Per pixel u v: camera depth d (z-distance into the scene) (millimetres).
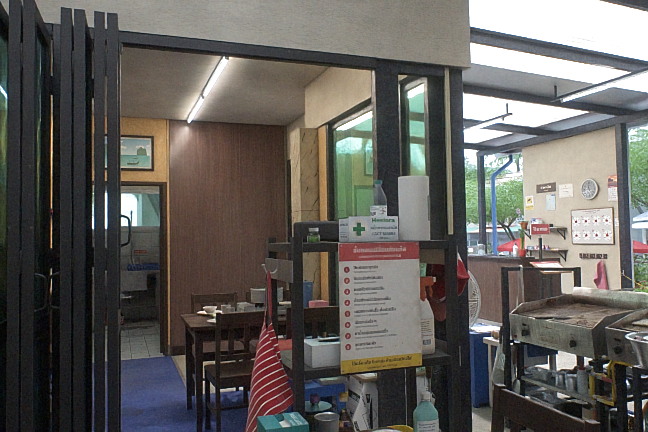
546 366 5737
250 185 7017
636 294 3645
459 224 3322
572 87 6811
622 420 3084
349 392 3386
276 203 7124
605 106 7595
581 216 8439
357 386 3273
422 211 1984
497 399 1766
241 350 4611
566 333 3438
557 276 7699
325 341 1942
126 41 2660
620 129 7644
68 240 2200
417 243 1916
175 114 6457
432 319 1981
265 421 1602
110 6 2643
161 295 6733
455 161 3332
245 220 6975
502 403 1748
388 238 1920
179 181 6718
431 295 2015
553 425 1533
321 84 4962
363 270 1841
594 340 3256
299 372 1753
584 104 7468
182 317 4413
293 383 1764
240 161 6987
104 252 2244
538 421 1590
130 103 5903
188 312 6684
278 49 2921
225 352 4569
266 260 2063
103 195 2252
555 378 3633
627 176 7642
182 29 2755
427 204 2001
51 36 2563
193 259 6733
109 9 2640
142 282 9087
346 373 1810
